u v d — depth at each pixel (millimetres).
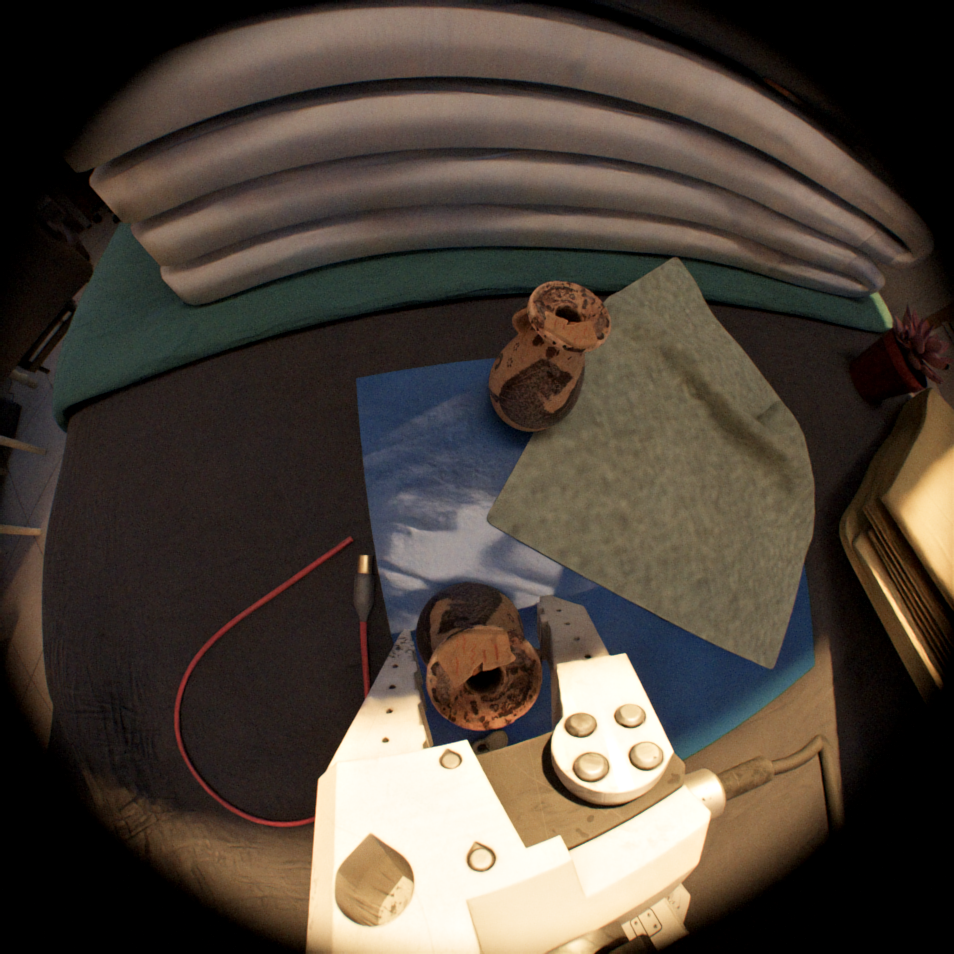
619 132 136
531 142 143
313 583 178
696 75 92
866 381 260
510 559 191
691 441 219
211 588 169
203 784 124
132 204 104
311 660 166
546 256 238
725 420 212
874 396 260
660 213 203
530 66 98
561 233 220
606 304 235
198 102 73
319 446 199
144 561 165
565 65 97
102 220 1105
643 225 213
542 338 133
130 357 188
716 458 217
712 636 182
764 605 191
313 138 115
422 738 59
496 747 155
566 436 210
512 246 236
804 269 254
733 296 264
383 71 91
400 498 195
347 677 166
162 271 168
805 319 297
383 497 194
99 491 173
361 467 199
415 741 58
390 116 114
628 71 97
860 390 275
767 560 200
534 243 230
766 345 266
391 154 150
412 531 191
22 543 631
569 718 51
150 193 104
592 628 96
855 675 180
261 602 168
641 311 244
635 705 50
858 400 275
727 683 177
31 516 665
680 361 218
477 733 162
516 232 217
